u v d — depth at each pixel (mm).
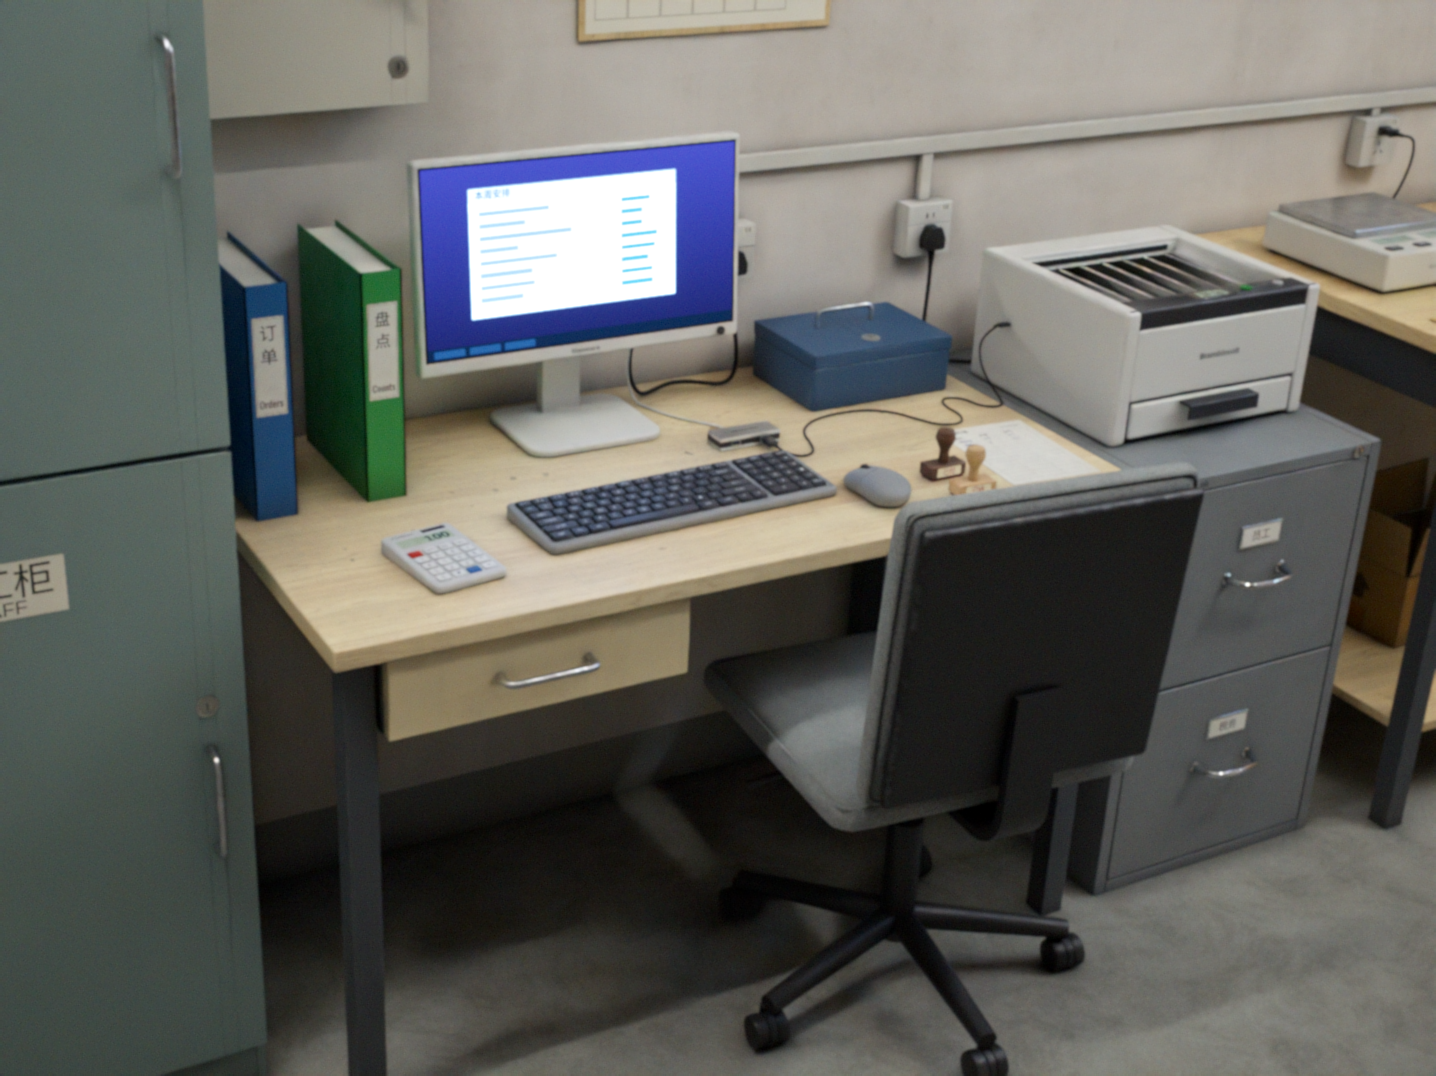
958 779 2520
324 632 2308
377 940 2495
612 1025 2842
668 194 2819
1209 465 2969
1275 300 3065
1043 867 3097
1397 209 3447
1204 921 3133
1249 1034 2885
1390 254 3244
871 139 3139
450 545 2490
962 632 2397
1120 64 3329
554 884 3149
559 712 3276
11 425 2165
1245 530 3014
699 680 3398
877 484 2693
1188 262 3278
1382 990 2992
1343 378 3914
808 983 2817
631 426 2898
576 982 2927
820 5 2991
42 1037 2485
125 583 2303
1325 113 3609
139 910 2483
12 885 2382
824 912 3112
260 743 3016
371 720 2363
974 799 2618
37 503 2213
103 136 2093
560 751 3308
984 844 3305
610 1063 2767
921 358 3075
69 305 2145
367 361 2563
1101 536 2416
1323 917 3157
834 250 3187
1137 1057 2827
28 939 2422
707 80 2953
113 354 2190
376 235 2788
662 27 2875
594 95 2871
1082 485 2406
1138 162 3433
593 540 2541
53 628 2280
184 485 2292
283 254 2732
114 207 2128
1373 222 3363
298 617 2366
